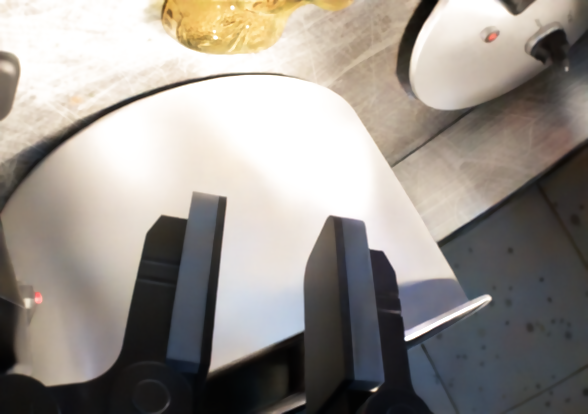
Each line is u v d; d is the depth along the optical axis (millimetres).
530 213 506
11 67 180
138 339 77
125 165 268
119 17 232
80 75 253
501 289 513
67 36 226
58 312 256
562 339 471
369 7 310
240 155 275
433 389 536
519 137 498
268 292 241
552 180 497
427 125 513
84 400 67
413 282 275
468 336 525
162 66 278
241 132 283
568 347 466
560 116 476
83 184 269
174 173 265
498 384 499
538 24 352
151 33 252
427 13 340
